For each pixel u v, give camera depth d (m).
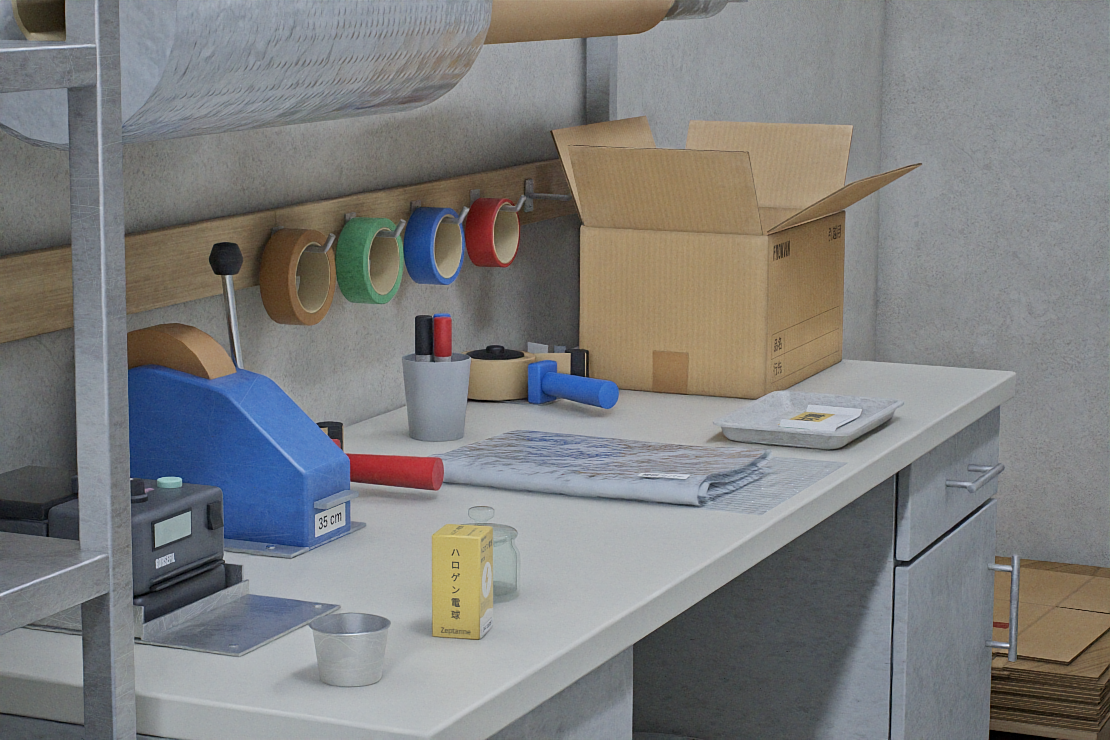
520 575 2.301
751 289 3.199
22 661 2.013
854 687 3.139
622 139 3.484
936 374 3.425
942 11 4.945
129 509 1.846
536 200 3.448
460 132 3.275
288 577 2.289
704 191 3.170
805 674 3.163
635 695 3.265
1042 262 4.937
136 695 1.934
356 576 2.294
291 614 2.147
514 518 2.534
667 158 3.157
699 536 2.459
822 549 3.129
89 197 1.790
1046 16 4.863
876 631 3.116
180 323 2.490
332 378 3.003
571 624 2.133
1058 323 4.942
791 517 2.580
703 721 3.231
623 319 3.274
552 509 2.577
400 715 1.875
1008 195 4.945
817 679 3.158
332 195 2.971
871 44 4.927
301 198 2.904
